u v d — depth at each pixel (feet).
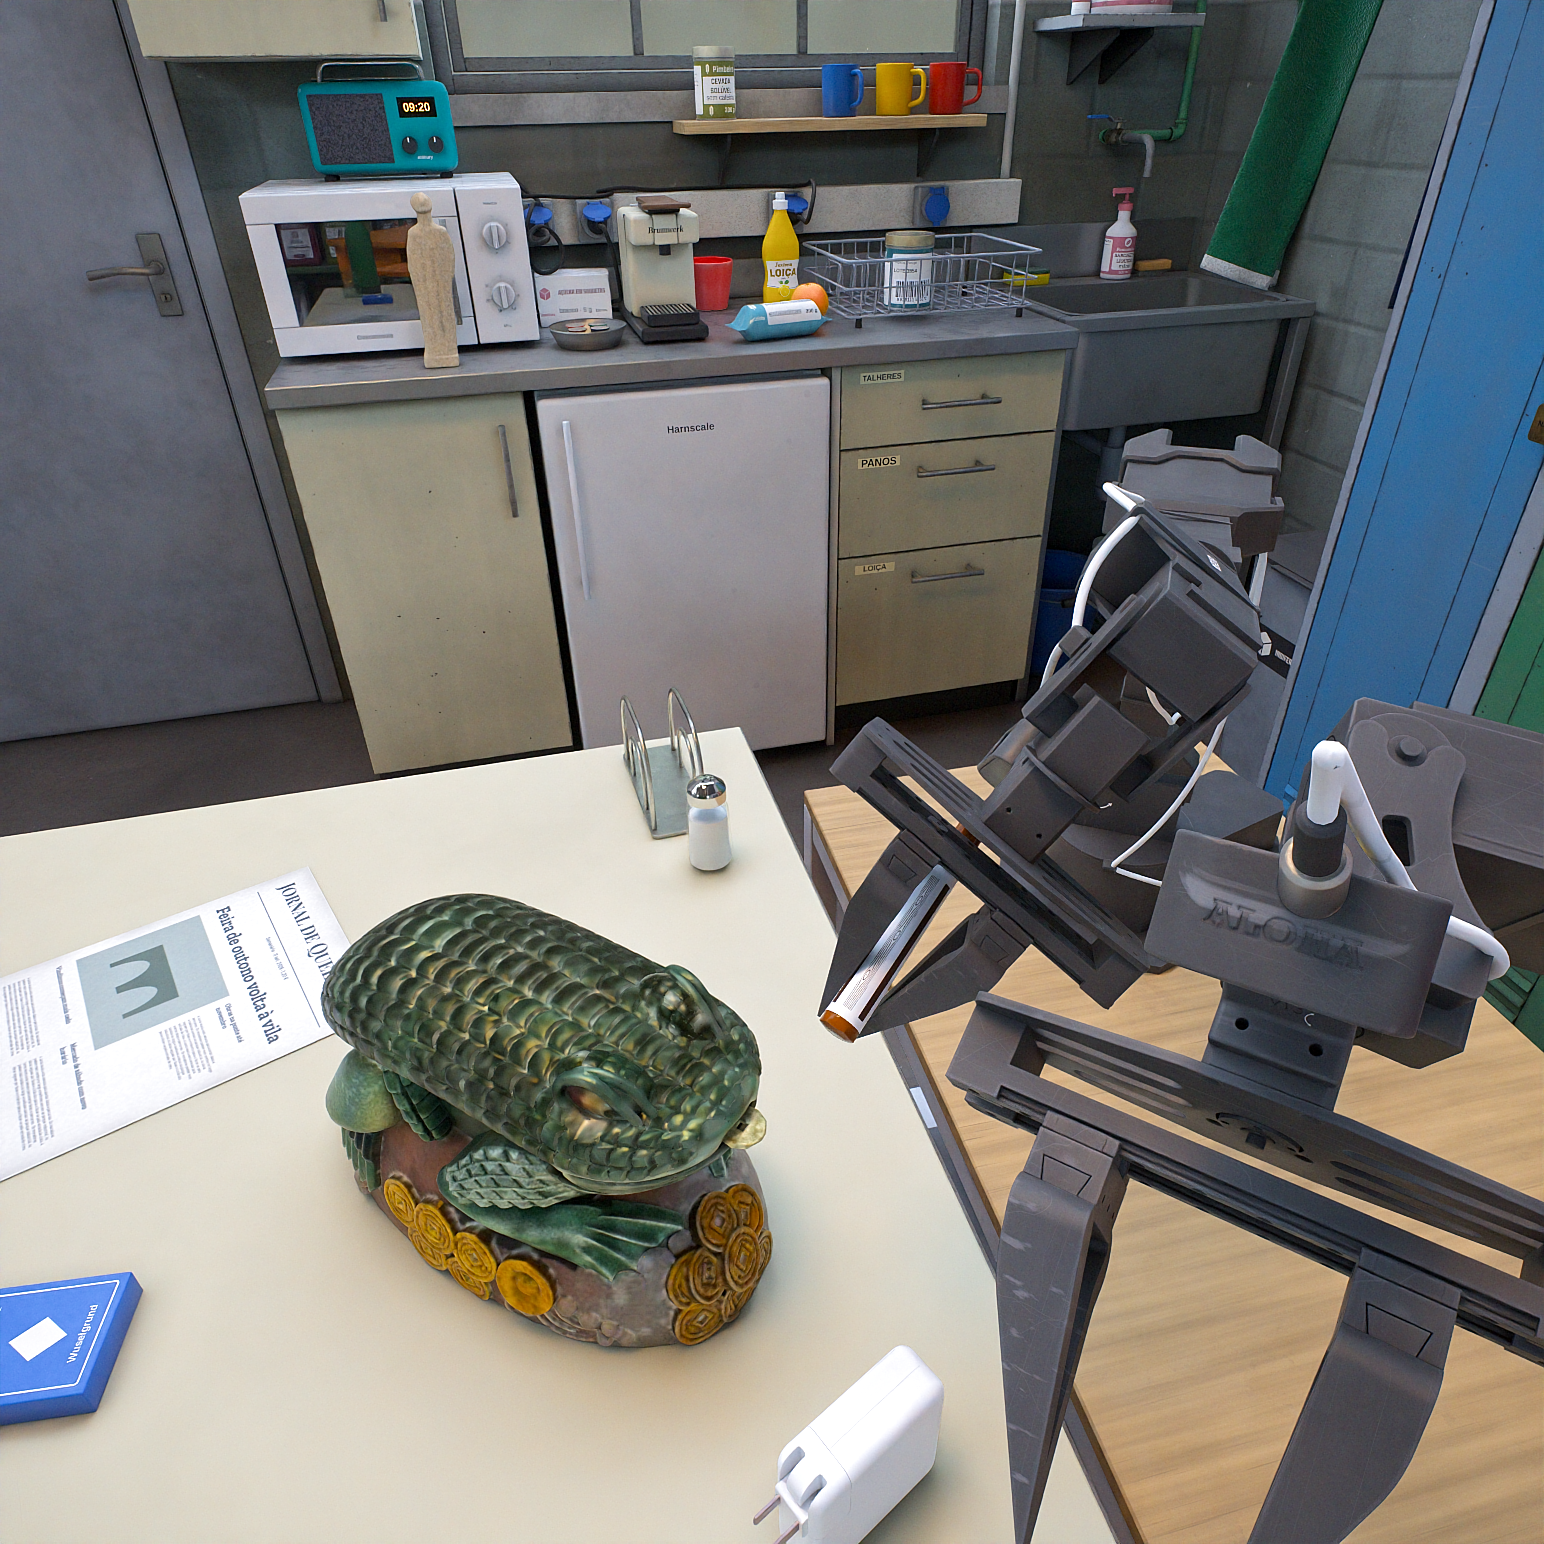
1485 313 4.344
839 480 6.929
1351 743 0.913
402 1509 1.625
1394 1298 0.732
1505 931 0.975
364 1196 2.087
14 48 6.120
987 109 7.593
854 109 7.139
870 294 7.483
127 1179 2.128
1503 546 4.428
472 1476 1.662
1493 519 4.454
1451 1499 1.828
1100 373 7.318
